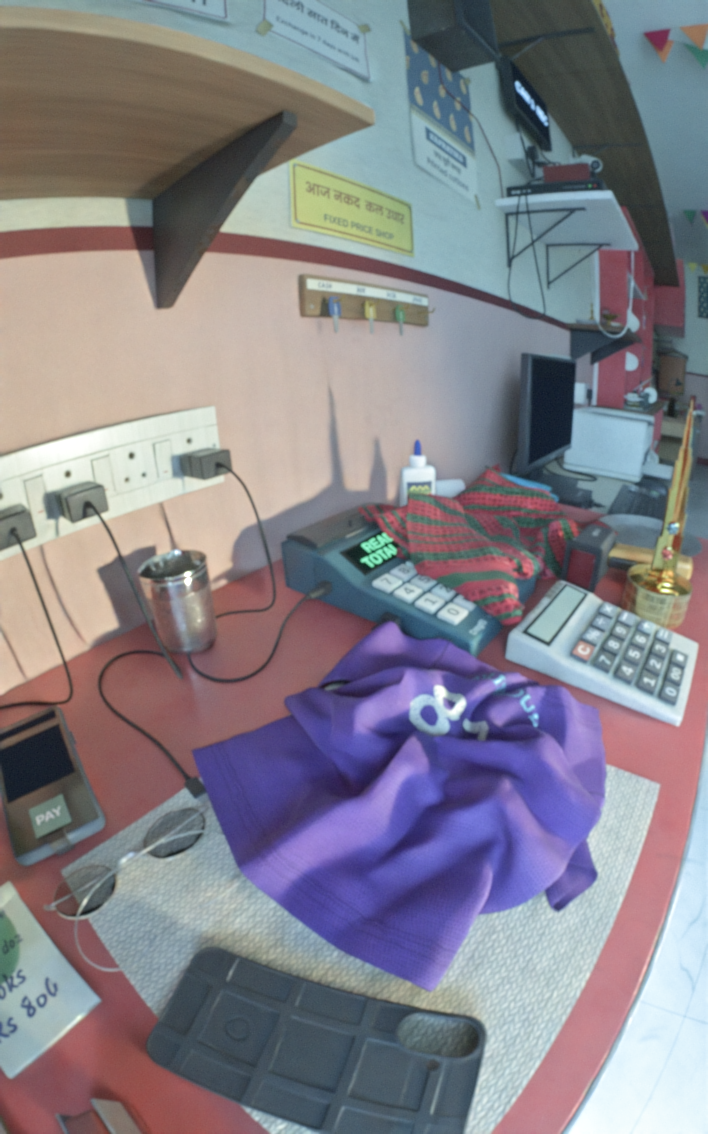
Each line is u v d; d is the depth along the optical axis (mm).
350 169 528
